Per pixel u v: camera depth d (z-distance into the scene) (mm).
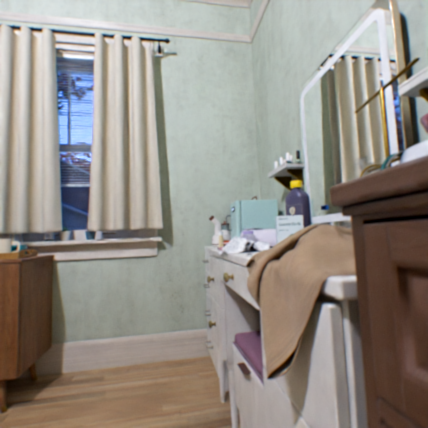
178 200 2052
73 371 1810
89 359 1834
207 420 1275
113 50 1994
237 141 2178
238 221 1623
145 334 1922
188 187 2075
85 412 1373
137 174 1854
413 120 805
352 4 1054
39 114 1873
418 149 292
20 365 1419
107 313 1893
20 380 1727
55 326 1830
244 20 2291
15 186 1803
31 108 1832
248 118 2213
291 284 456
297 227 818
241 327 1174
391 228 256
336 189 311
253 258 660
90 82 2049
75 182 1956
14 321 1407
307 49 1393
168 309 1965
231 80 2219
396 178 229
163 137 2078
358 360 361
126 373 1762
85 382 1670
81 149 2049
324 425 388
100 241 1859
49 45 1844
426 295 227
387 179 238
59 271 1866
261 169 2116
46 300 1733
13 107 1828
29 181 1778
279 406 550
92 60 2061
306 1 1392
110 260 1929
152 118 1988
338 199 308
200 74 2178
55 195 1788
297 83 1508
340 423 359
